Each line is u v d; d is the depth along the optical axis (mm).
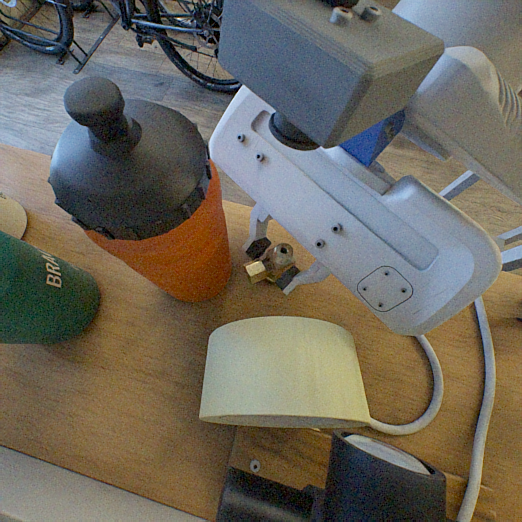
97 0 1656
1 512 153
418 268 147
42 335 197
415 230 141
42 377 227
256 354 141
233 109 184
